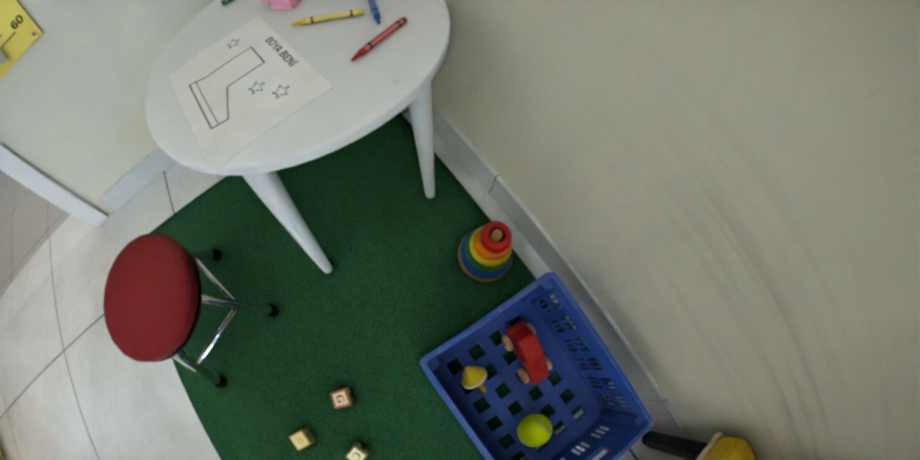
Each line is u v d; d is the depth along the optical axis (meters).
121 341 0.387
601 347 0.492
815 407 0.204
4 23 0.199
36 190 0.481
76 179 0.583
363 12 0.372
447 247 0.727
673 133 0.298
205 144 0.298
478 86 0.580
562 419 0.589
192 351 0.626
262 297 0.679
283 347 0.643
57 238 0.712
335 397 0.582
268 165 0.296
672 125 0.293
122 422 0.546
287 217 0.458
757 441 0.318
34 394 0.516
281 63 0.338
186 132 0.306
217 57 0.348
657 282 0.438
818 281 0.188
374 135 0.826
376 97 0.318
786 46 0.140
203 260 0.703
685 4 0.201
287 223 0.471
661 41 0.248
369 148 0.812
